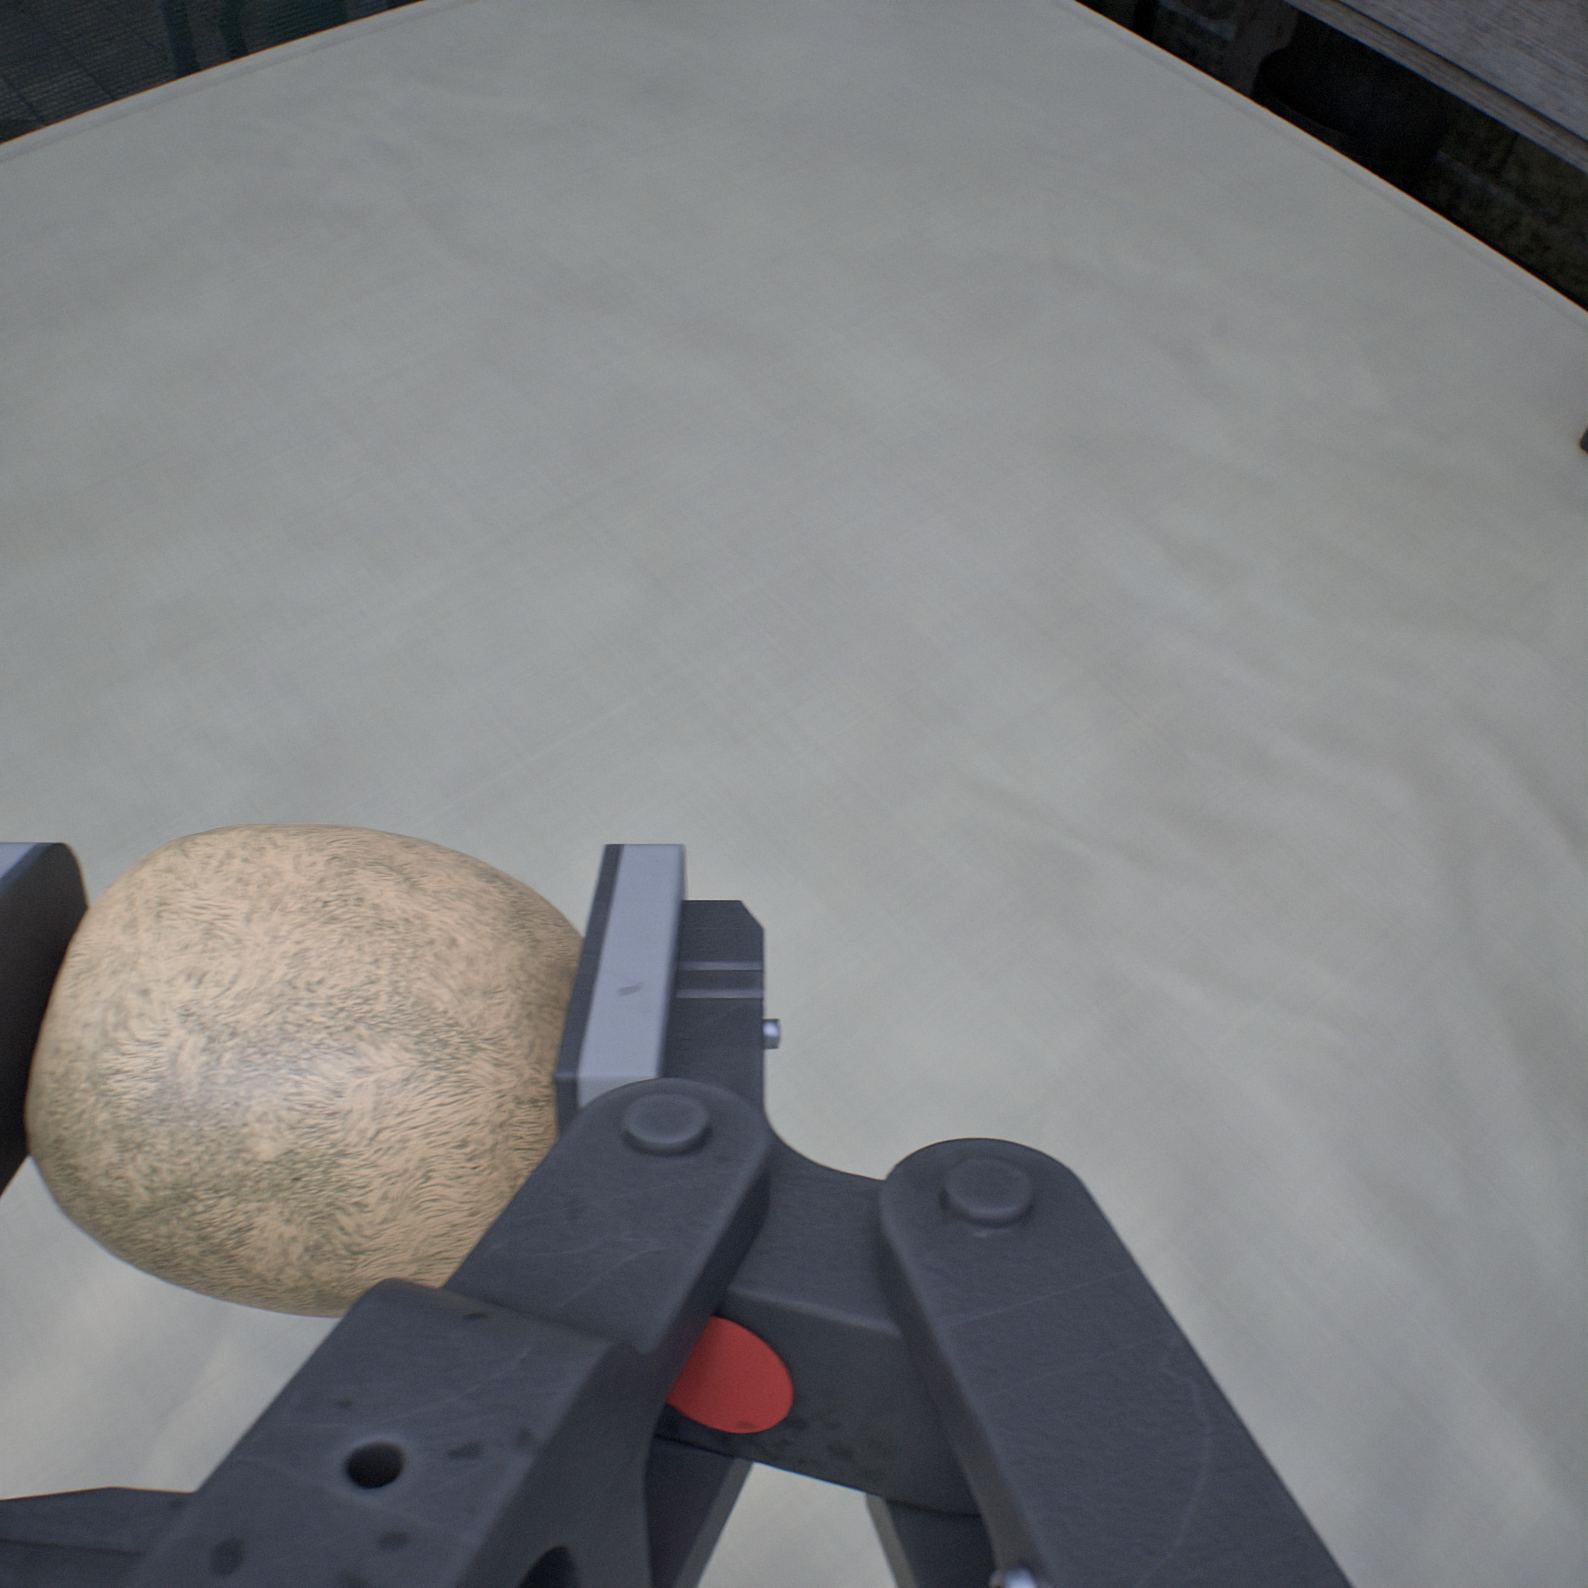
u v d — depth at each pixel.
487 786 0.285
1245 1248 0.240
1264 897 0.282
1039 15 0.504
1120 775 0.298
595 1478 0.062
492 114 0.435
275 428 0.342
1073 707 0.308
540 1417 0.057
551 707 0.298
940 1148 0.081
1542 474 0.369
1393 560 0.343
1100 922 0.276
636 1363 0.065
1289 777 0.301
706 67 0.461
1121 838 0.288
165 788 0.279
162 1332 0.218
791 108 0.448
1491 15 0.775
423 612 0.311
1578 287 1.424
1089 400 0.369
